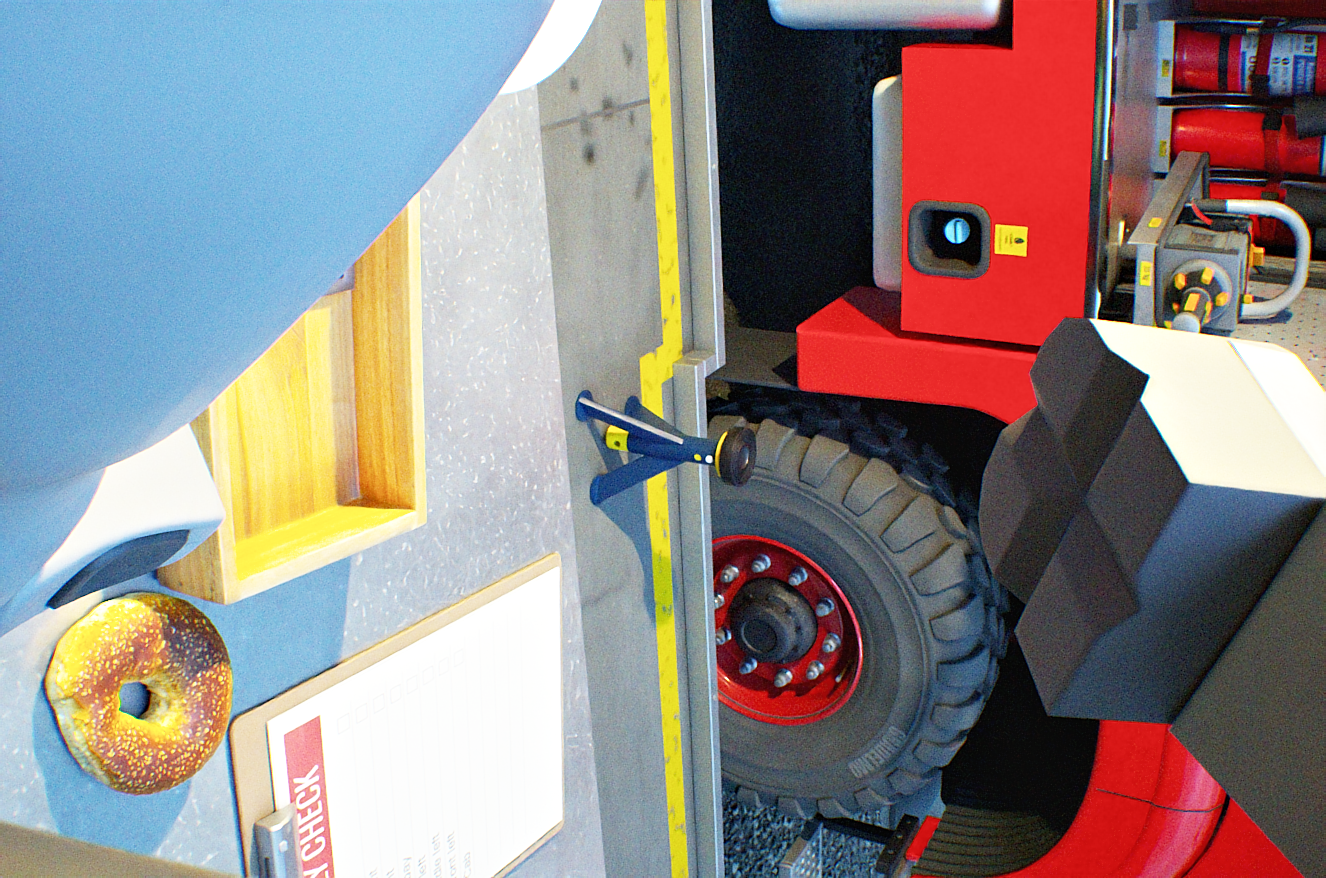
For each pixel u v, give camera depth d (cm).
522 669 90.0
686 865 320.8
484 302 80.8
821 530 303.2
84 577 21.7
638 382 262.7
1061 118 237.8
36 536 16.7
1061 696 6.9
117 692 56.8
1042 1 231.1
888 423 315.6
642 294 258.7
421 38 10.8
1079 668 6.8
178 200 11.0
